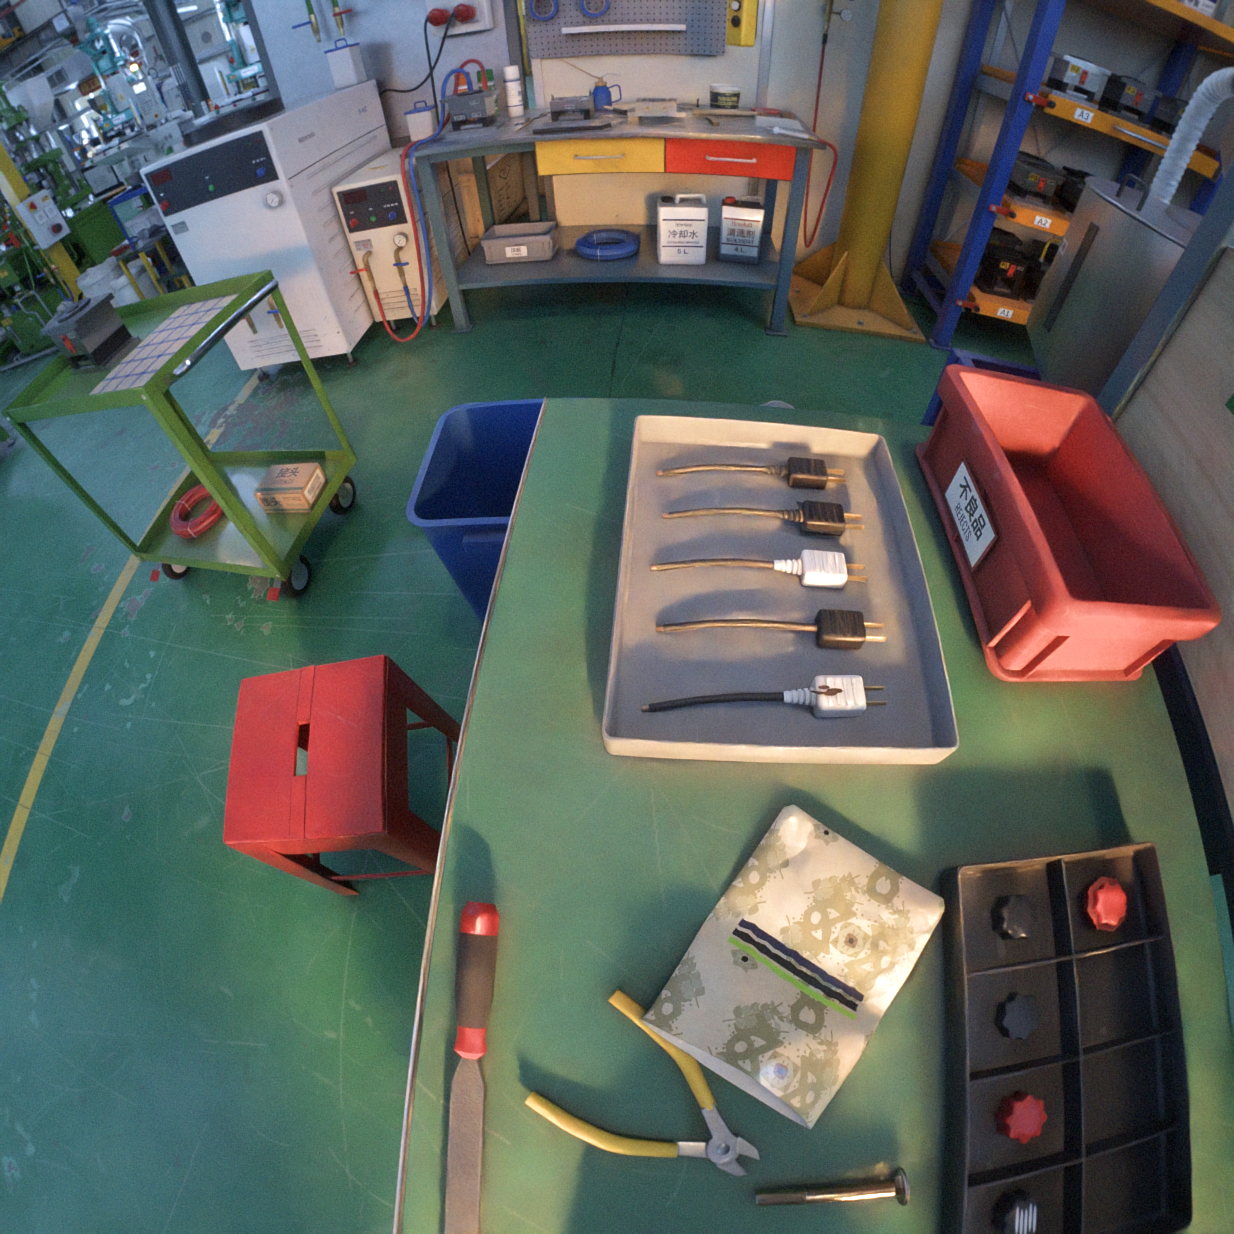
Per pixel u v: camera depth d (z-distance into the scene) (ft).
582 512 1.724
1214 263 0.997
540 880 1.187
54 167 7.622
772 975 1.033
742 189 6.835
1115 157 4.944
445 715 3.522
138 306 3.421
